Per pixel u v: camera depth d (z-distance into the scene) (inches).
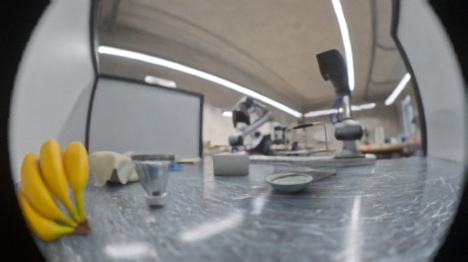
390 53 76.06
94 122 25.05
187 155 47.13
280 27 91.02
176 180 13.44
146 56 54.72
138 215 5.04
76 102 14.34
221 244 3.91
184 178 14.64
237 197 9.06
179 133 45.61
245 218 5.98
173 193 9.25
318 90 217.98
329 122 255.35
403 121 123.68
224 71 133.48
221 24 89.17
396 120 151.85
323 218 4.95
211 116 118.70
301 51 120.53
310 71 158.68
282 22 85.03
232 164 17.12
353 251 2.29
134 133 34.39
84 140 21.63
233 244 3.93
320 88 208.73
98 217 3.50
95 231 2.52
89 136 23.72
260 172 18.57
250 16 81.22
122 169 9.01
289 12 73.46
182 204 7.39
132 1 45.76
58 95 7.08
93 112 24.76
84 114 20.41
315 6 62.10
